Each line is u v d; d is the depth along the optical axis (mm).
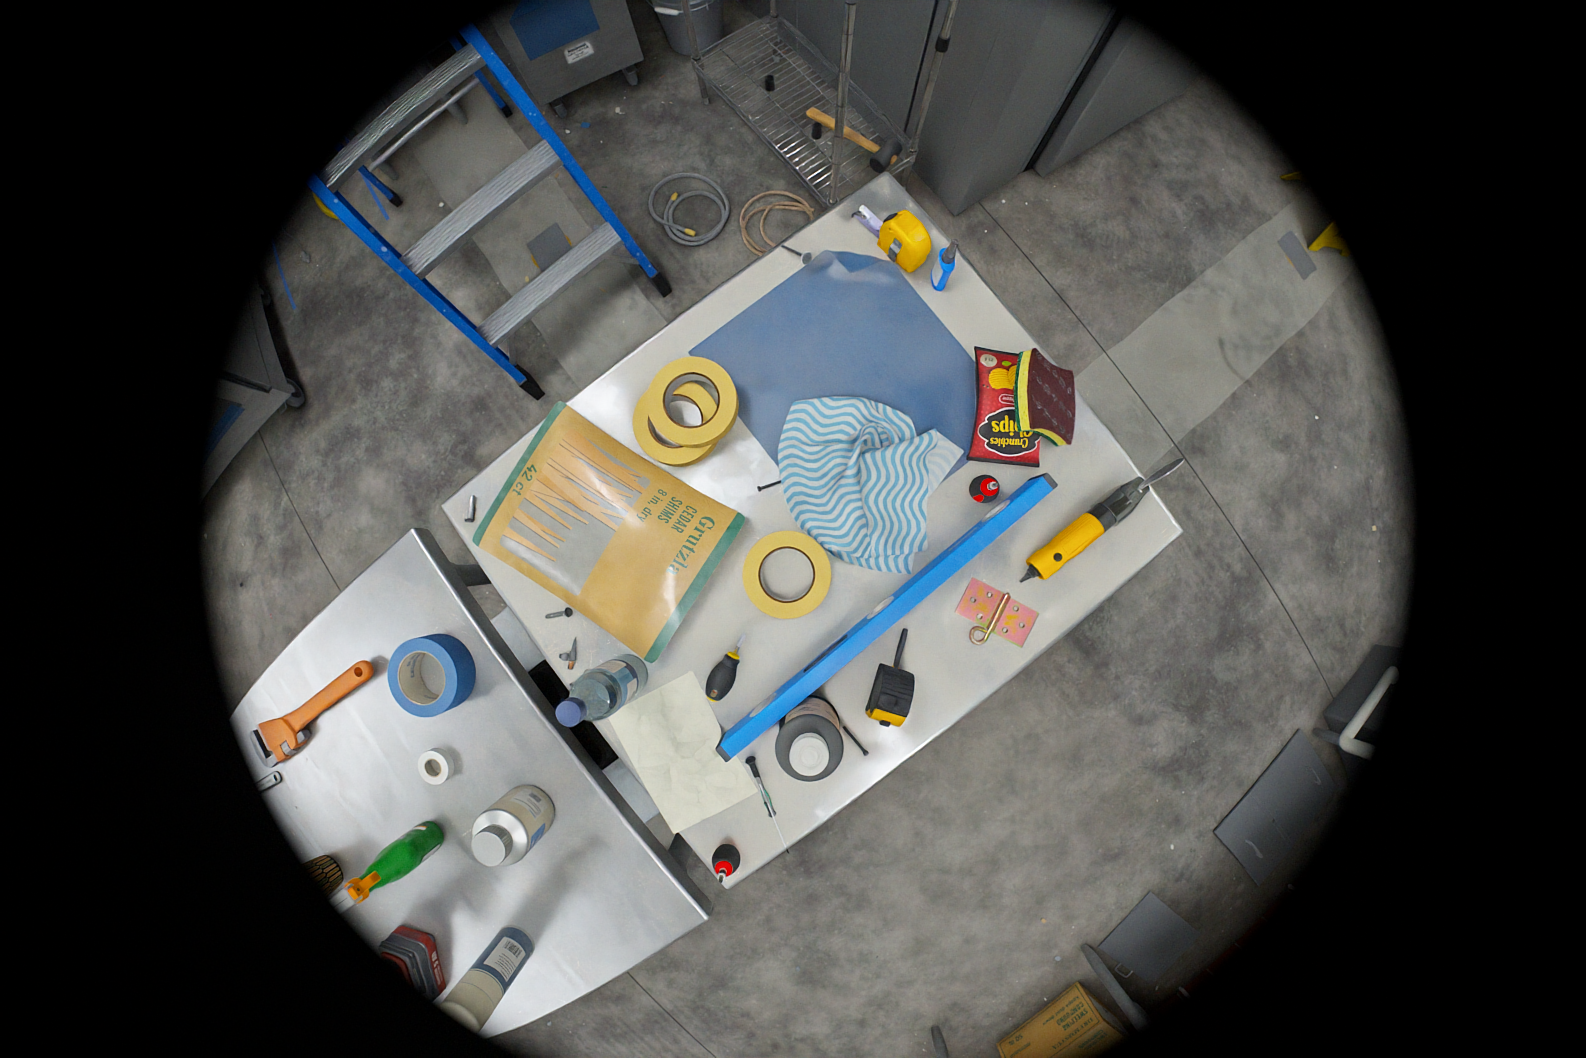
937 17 1174
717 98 1752
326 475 1676
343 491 1674
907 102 1514
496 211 1165
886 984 1616
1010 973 1621
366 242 1006
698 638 783
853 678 778
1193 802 1654
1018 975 1621
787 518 791
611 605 737
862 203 816
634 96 1750
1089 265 1736
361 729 748
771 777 772
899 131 1647
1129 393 1716
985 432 748
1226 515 1701
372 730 748
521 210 1725
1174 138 1768
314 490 1673
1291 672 1678
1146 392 1717
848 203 816
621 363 806
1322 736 1608
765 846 767
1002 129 1346
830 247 812
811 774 649
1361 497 1711
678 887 744
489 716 752
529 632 786
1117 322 1728
